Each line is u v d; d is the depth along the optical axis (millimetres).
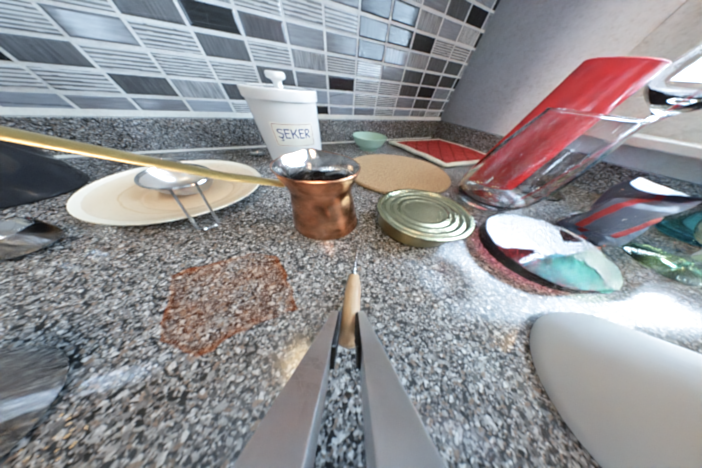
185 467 56
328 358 51
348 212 122
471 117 381
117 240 120
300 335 87
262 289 103
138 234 126
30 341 76
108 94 187
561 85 155
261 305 96
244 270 112
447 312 103
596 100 143
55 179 145
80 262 105
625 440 60
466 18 274
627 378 67
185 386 70
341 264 122
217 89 221
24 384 58
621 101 143
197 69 200
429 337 92
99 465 55
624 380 67
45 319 82
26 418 56
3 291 90
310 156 116
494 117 347
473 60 334
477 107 363
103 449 57
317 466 58
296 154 108
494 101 335
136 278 101
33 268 100
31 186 135
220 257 117
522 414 72
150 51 176
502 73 309
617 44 212
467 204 206
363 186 210
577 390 72
